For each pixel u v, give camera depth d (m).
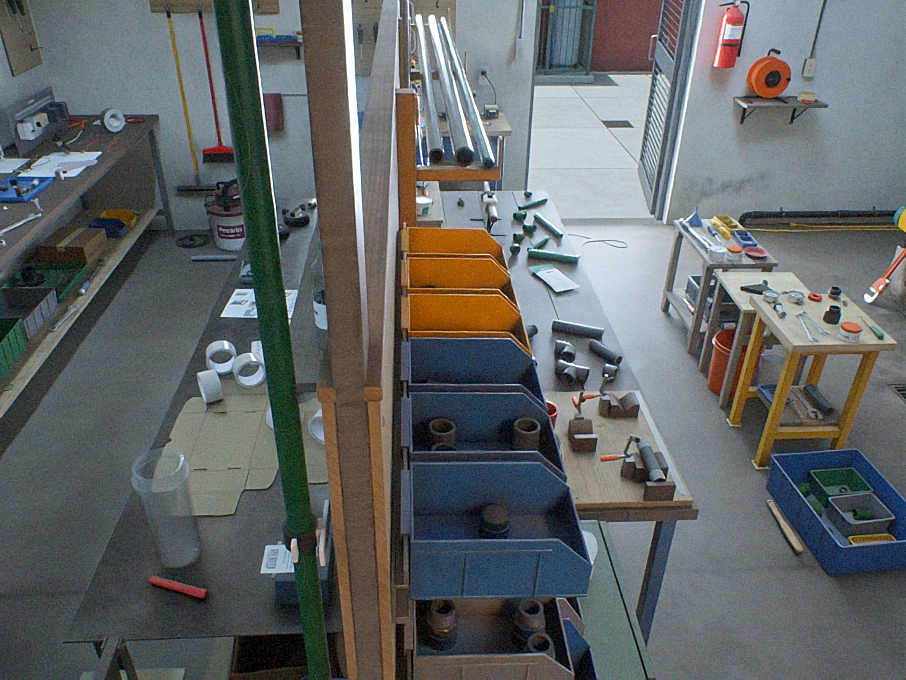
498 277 1.151
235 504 1.806
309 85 0.383
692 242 3.920
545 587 0.674
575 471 1.855
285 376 0.503
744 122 5.200
